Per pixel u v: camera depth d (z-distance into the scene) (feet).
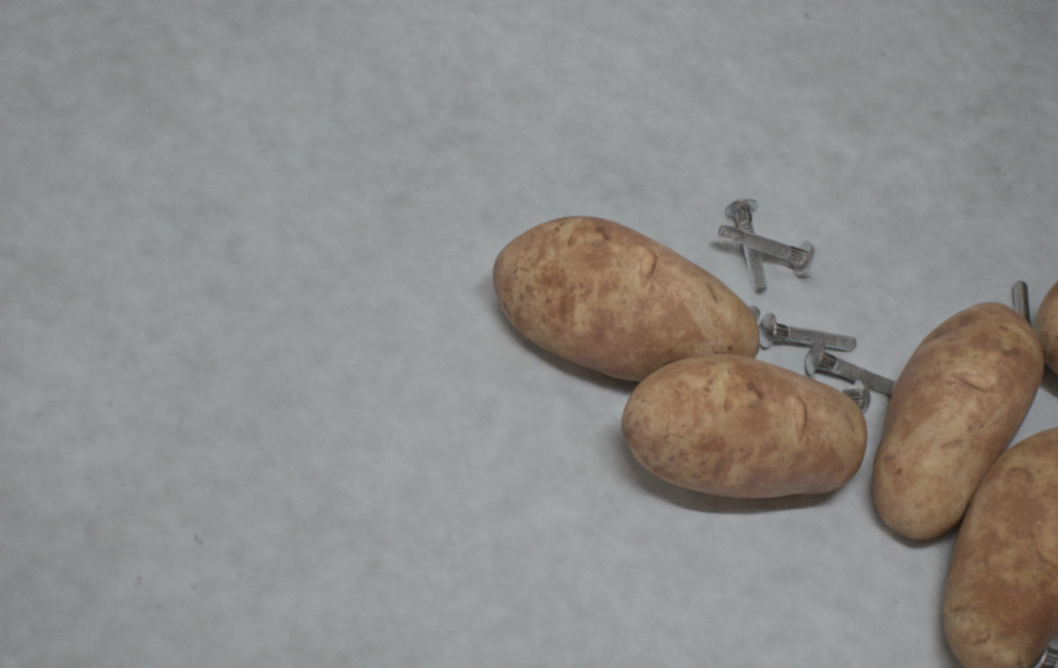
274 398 3.299
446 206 3.548
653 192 3.661
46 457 3.164
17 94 3.465
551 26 3.790
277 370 3.324
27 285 3.297
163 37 3.586
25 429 3.178
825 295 3.636
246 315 3.360
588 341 3.355
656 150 3.707
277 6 3.673
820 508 3.426
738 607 3.304
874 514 3.443
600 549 3.299
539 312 3.362
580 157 3.662
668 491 3.377
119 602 3.079
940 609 3.384
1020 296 3.703
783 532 3.388
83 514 3.133
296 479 3.239
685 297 3.329
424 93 3.653
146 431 3.222
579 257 3.335
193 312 3.341
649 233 3.616
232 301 3.366
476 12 3.767
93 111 3.482
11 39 3.515
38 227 3.352
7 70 3.483
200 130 3.511
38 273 3.312
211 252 3.402
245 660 3.079
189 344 3.311
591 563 3.283
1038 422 3.607
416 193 3.548
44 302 3.290
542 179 3.621
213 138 3.509
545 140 3.663
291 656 3.098
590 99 3.729
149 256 3.372
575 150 3.667
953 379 3.376
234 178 3.480
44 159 3.416
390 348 3.390
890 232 3.736
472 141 3.626
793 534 3.391
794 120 3.811
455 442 3.333
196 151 3.489
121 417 3.224
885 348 3.610
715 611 3.291
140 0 3.613
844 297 3.643
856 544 3.408
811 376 3.548
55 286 3.308
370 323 3.404
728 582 3.321
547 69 3.740
